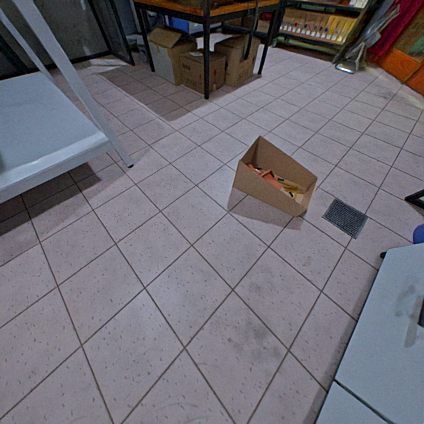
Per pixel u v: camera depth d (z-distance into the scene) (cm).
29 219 81.3
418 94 156.9
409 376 33.9
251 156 93.8
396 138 118.6
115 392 49.2
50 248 73.3
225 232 77.8
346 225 79.6
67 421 46.1
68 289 64.3
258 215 83.0
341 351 54.5
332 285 65.4
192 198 88.7
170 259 70.8
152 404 47.9
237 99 150.2
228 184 94.2
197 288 64.6
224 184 94.2
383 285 54.7
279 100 149.4
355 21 171.0
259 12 127.9
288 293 63.8
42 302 61.9
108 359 53.2
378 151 110.6
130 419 46.3
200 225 79.8
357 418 35.5
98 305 61.4
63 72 54.4
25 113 92.6
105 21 196.5
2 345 55.0
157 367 52.2
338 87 164.7
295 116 134.5
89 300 62.3
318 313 60.2
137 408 47.5
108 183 94.3
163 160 105.1
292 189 91.6
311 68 192.6
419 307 41.7
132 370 51.8
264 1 125.8
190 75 150.5
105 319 59.0
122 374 51.3
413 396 31.4
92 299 62.5
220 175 98.0
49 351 54.2
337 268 69.0
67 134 81.9
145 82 169.8
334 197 89.3
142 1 131.5
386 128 125.5
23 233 77.2
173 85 166.1
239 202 87.6
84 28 189.2
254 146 85.8
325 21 185.7
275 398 48.6
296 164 84.5
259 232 77.9
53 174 72.7
